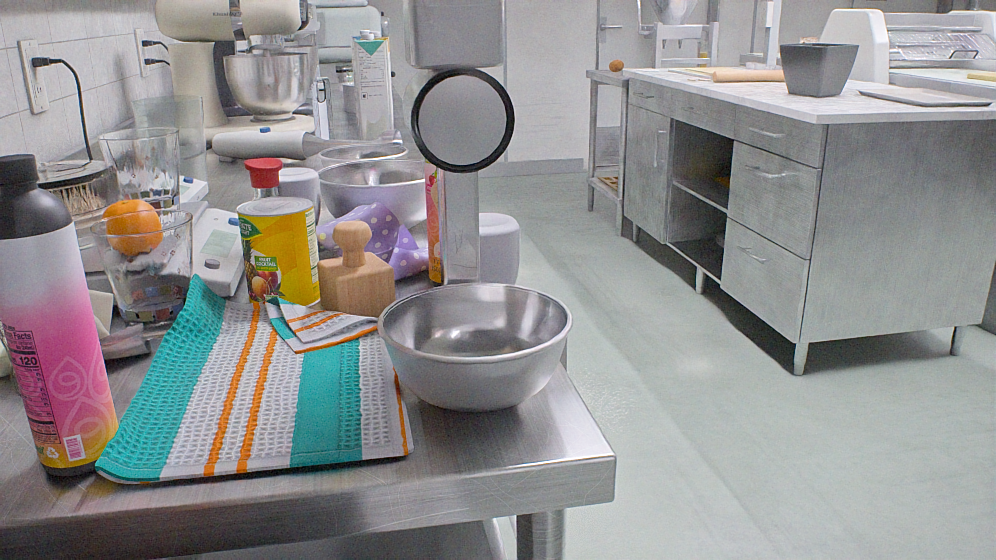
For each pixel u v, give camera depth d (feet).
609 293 10.198
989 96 8.272
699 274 10.032
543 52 16.493
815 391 7.528
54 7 4.359
